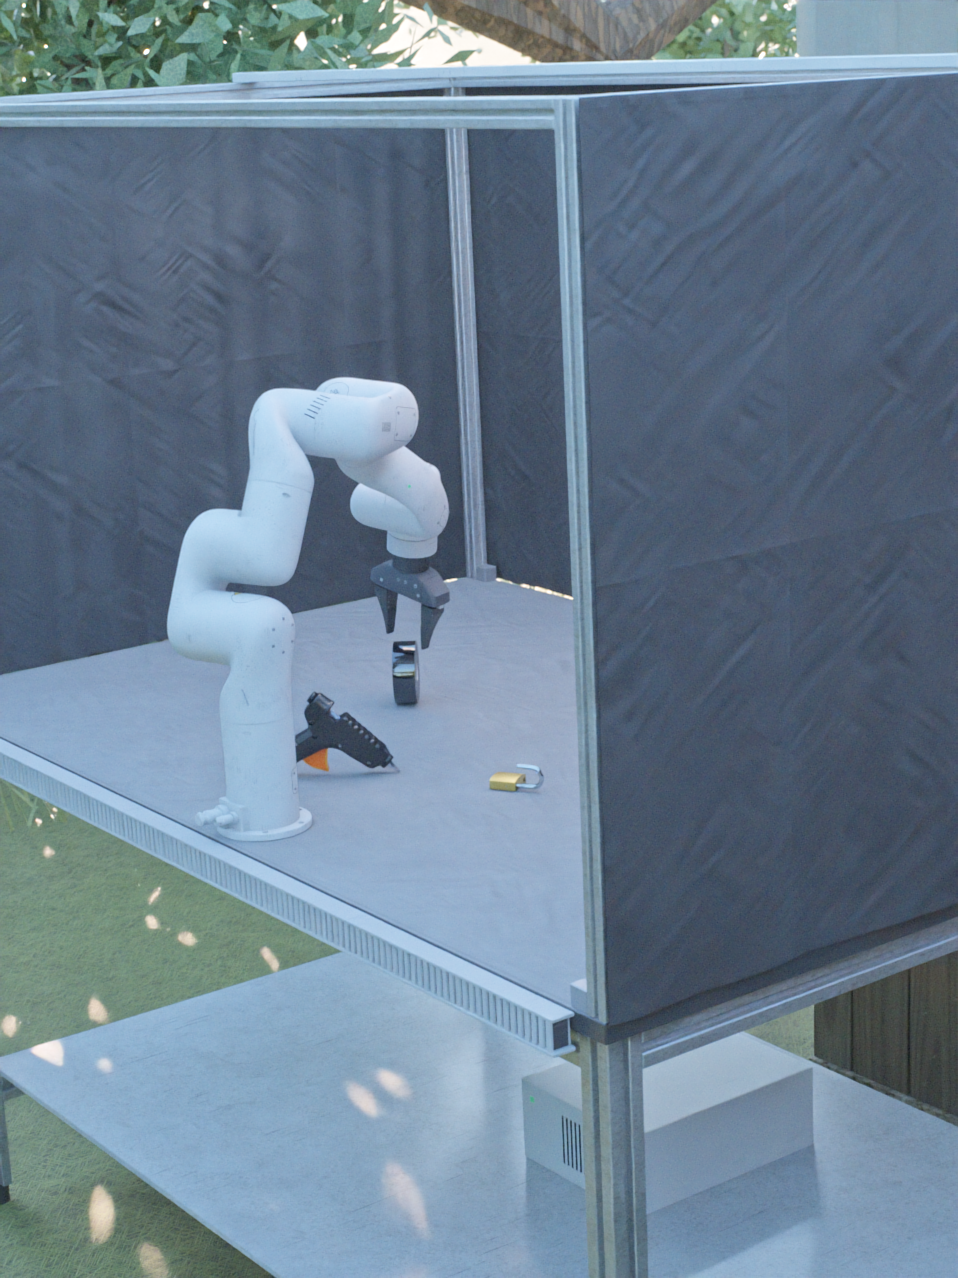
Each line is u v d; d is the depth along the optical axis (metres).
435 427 4.388
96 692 3.805
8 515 3.902
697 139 2.305
